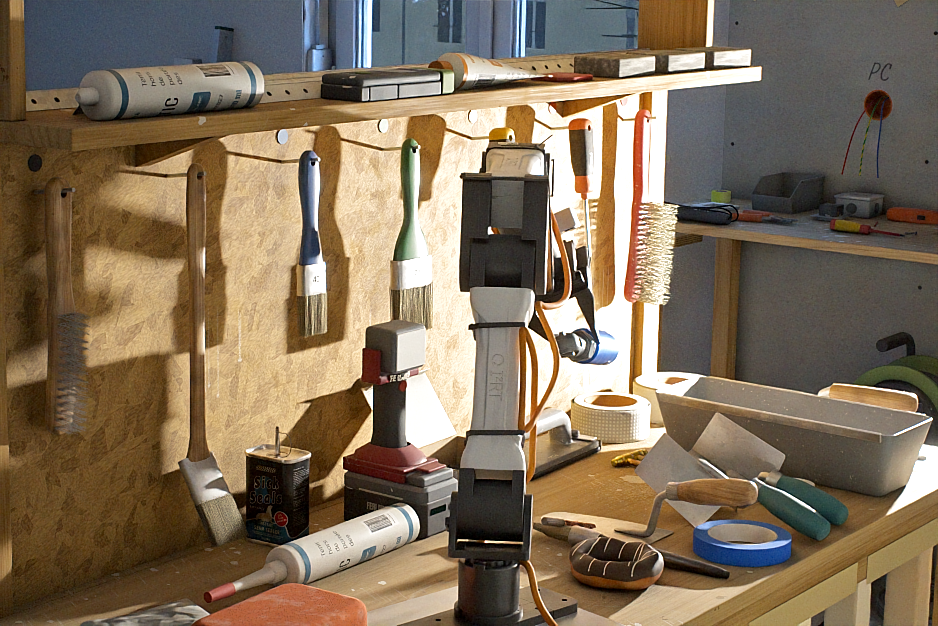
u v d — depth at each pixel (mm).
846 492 2509
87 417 2078
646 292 2865
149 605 2042
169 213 2137
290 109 2022
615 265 2899
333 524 2331
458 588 1947
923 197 4406
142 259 2113
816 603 2337
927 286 4432
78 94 1836
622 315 2934
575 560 2136
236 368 2257
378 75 2137
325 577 2141
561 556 2229
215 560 2190
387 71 2186
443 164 2525
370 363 2280
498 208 2055
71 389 1993
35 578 2049
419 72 2194
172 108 1915
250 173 2233
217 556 2204
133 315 2113
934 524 2605
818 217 4357
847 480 2506
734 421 2585
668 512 2407
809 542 2299
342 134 2355
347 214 2382
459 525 1933
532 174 2040
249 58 5682
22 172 1962
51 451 2043
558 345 2274
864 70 4448
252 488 2244
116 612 2019
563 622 1968
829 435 2498
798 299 4636
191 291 2116
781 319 4671
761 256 4679
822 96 4521
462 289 2027
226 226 2212
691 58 2677
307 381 2363
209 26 5760
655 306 2980
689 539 2301
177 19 5835
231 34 5695
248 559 2196
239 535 2155
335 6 5589
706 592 2117
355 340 2427
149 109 1888
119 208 2076
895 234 4117
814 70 4524
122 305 2098
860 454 2479
